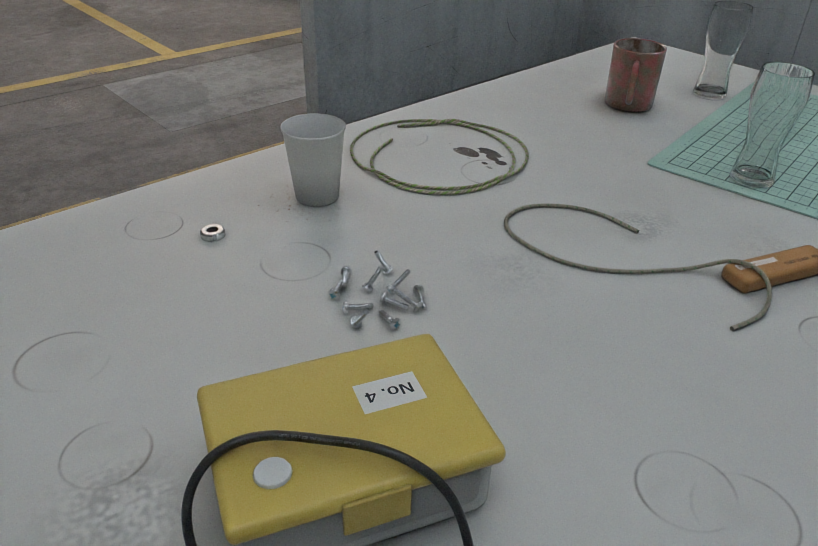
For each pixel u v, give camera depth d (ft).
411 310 2.178
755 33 8.848
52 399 1.827
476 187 2.874
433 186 2.842
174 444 1.712
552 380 1.931
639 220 2.679
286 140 2.566
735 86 3.974
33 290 2.219
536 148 3.207
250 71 11.261
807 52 8.478
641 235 2.587
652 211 2.740
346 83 8.185
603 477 1.659
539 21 10.046
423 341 1.722
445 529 1.531
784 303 2.255
